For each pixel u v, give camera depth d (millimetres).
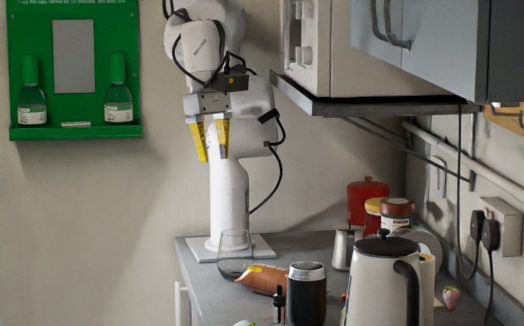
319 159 3069
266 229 3083
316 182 3080
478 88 1668
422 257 2282
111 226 3014
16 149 2936
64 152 2957
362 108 2477
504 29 1655
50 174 2962
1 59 2887
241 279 2568
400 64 2038
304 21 2597
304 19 2596
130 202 3010
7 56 2888
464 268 2603
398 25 2043
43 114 2852
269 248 2880
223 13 2645
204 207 3044
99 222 3007
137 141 2982
